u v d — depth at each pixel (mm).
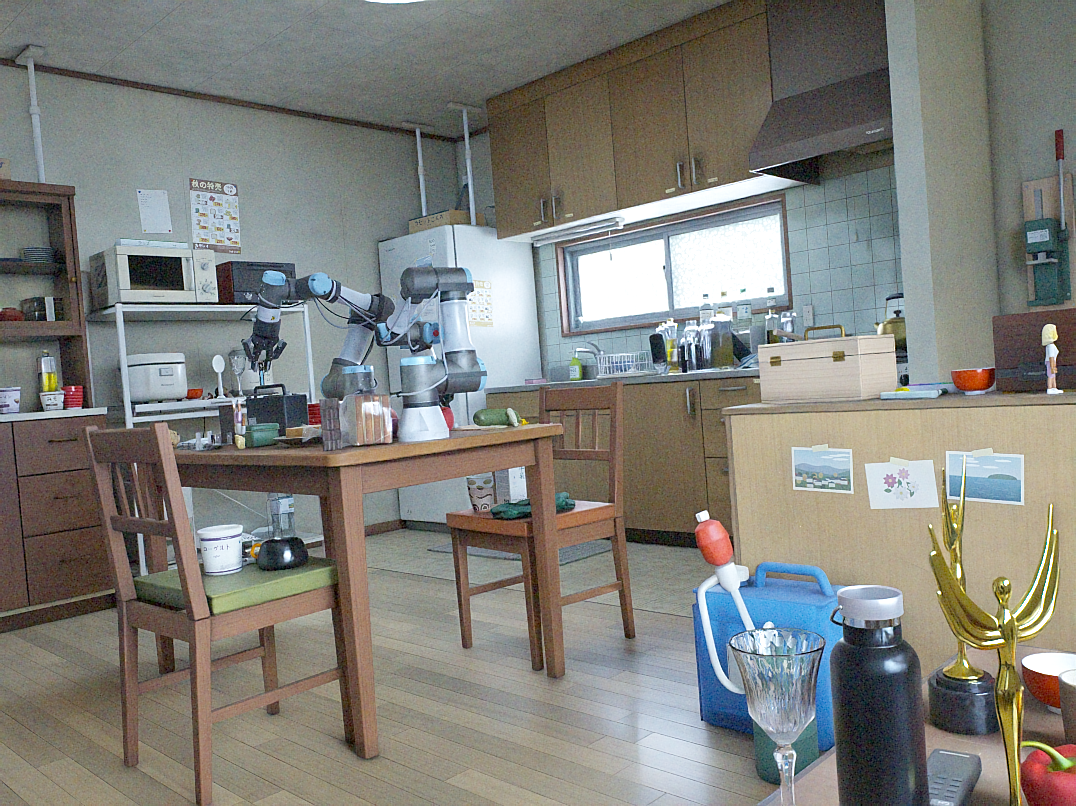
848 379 2102
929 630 1924
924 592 1925
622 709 2228
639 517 4273
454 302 2299
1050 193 3435
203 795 1867
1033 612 720
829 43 3637
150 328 4374
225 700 2528
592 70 4499
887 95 3359
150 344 4372
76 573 3681
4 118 3954
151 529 1949
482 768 1950
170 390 3986
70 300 3841
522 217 4915
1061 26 3387
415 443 2125
